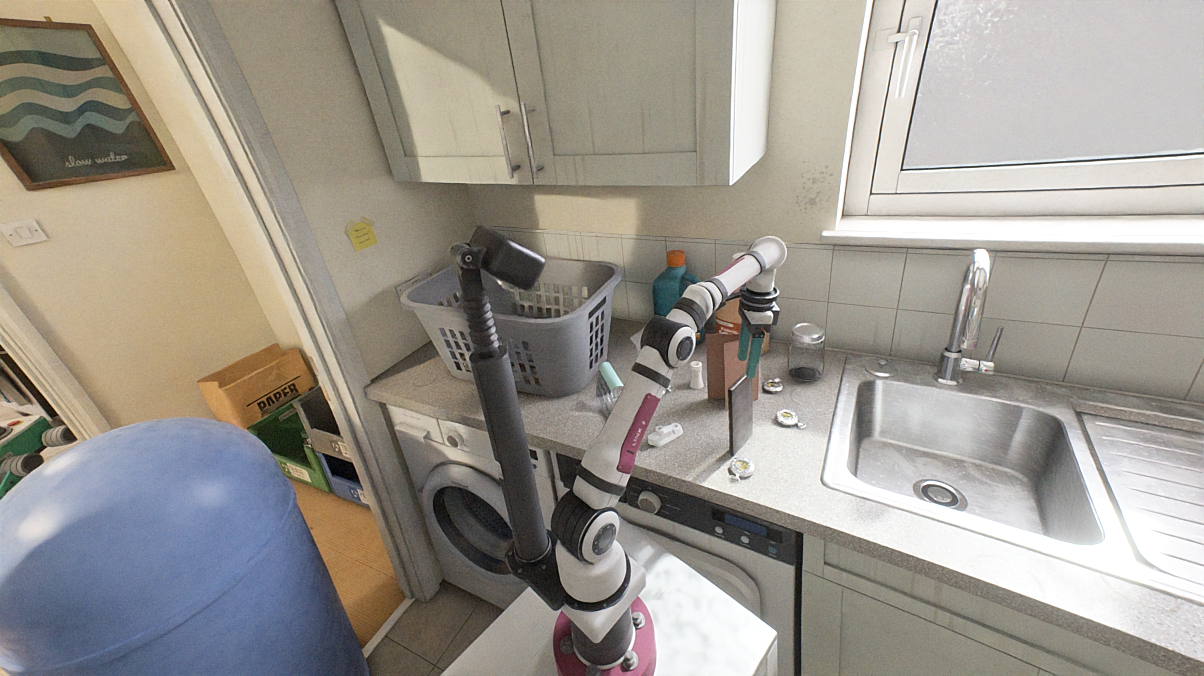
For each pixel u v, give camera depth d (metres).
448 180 1.460
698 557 1.210
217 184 2.606
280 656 1.382
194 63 1.188
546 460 1.386
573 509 0.770
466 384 1.522
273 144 1.291
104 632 1.143
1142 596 0.855
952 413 1.279
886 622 1.059
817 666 1.206
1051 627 0.914
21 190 2.252
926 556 0.912
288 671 1.408
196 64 1.187
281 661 1.387
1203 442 1.099
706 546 1.223
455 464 1.629
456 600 1.946
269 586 1.331
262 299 2.929
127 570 1.125
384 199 1.577
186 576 1.183
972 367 1.249
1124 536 0.932
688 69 1.036
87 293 2.418
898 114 1.278
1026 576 0.880
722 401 1.312
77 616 1.116
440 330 1.449
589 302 1.293
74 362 2.419
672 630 0.940
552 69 1.172
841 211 1.395
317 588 1.490
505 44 1.193
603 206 1.629
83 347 2.433
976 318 1.032
